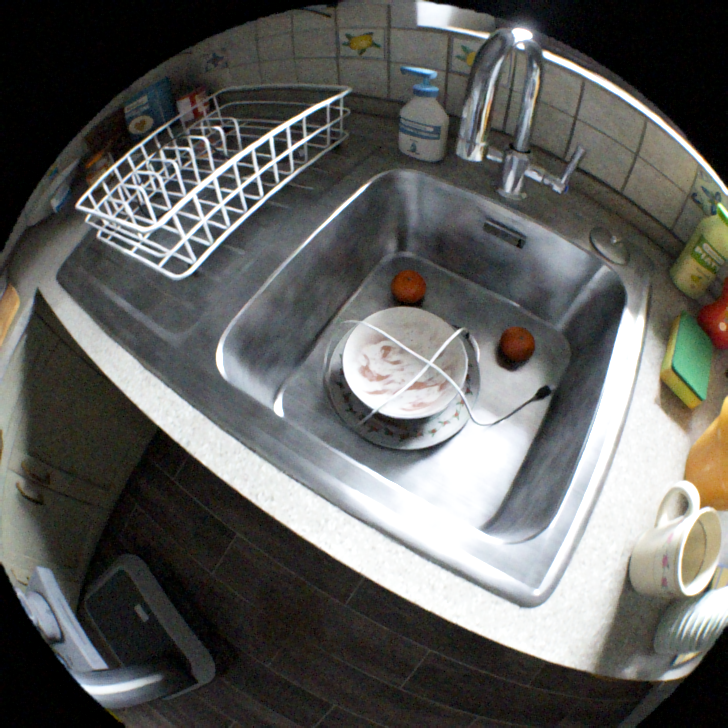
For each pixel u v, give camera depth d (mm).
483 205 477
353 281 591
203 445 356
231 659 968
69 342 664
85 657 421
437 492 509
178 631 864
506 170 424
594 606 298
